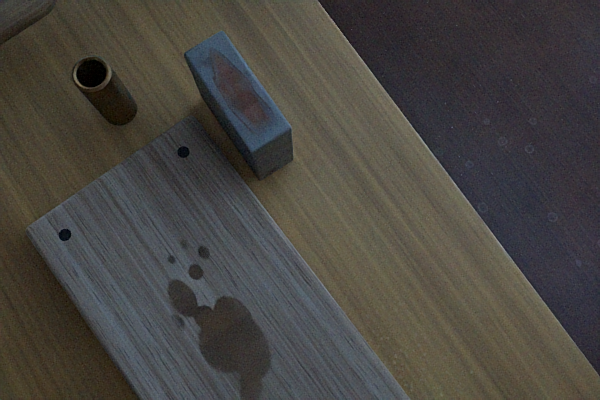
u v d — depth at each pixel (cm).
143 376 39.7
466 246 43.6
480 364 41.9
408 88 139.7
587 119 138.5
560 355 42.1
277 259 41.3
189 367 39.8
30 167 44.5
